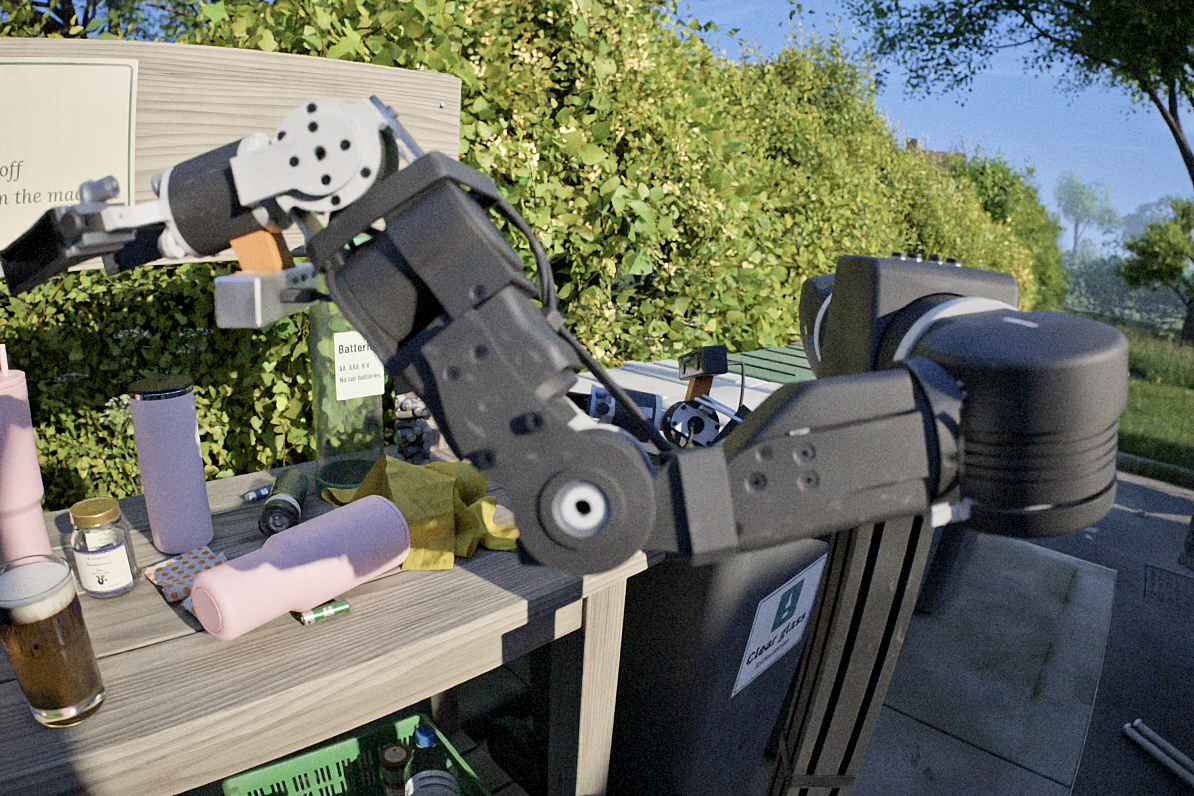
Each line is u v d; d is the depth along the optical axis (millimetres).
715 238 2242
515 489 257
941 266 367
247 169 275
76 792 383
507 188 1694
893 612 450
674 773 965
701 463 255
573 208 1830
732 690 955
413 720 1085
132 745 385
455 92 936
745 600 864
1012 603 2080
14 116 535
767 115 3411
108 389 1454
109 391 1456
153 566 616
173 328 1635
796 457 254
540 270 347
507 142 1774
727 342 2369
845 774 484
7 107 526
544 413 254
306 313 1444
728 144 2344
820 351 517
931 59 10298
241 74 712
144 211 266
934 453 256
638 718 998
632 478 252
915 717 1537
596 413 632
